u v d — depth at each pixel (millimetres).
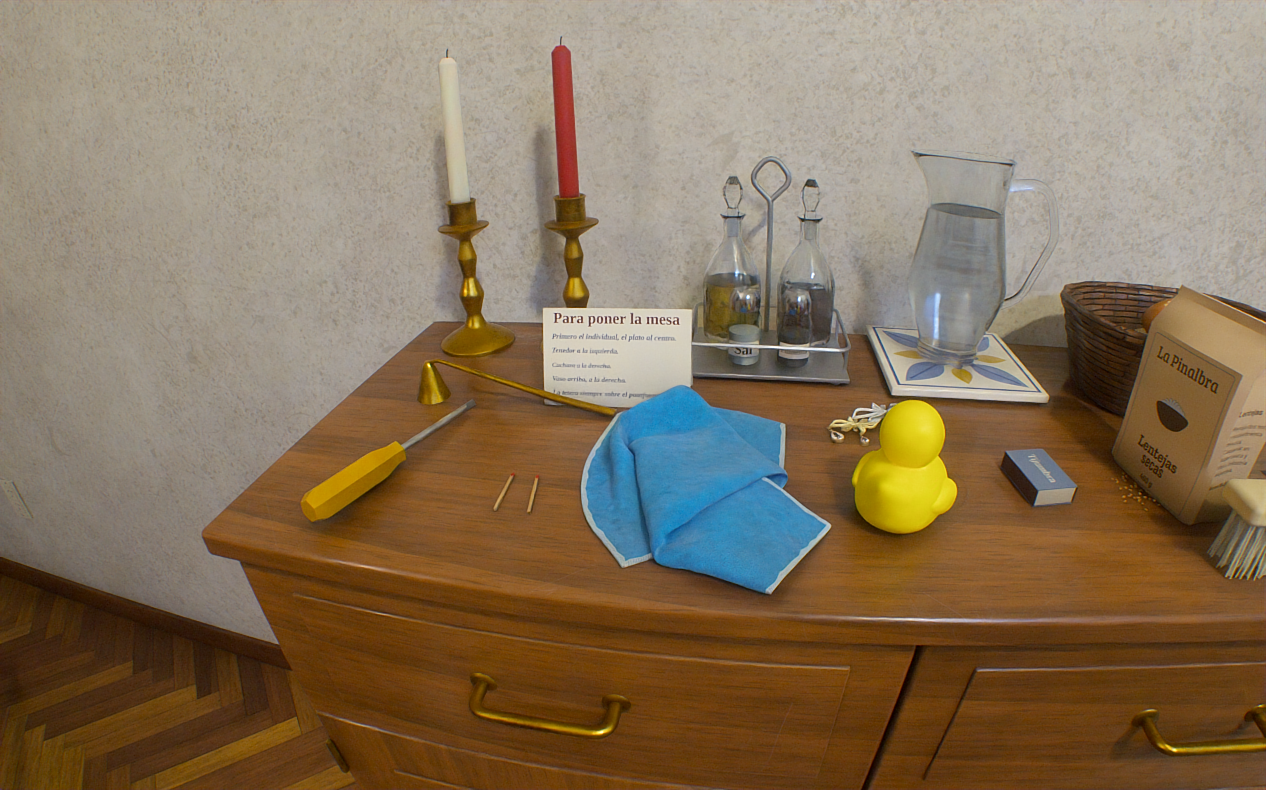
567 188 606
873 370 611
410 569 381
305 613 443
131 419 1032
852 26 571
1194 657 322
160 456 1060
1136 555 345
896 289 688
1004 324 679
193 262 842
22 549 1407
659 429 501
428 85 674
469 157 707
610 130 667
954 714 375
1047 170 592
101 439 1083
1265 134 513
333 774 1055
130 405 1015
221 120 731
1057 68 543
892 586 349
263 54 682
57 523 1283
